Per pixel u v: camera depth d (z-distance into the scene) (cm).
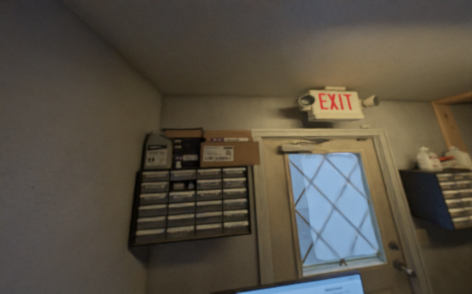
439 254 80.1
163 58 50.8
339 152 88.7
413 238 79.1
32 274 25.6
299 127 87.2
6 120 22.9
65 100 31.5
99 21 36.2
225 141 63.9
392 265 78.2
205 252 65.8
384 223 83.2
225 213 55.6
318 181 83.9
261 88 76.8
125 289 48.5
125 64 51.0
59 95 30.4
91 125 37.5
